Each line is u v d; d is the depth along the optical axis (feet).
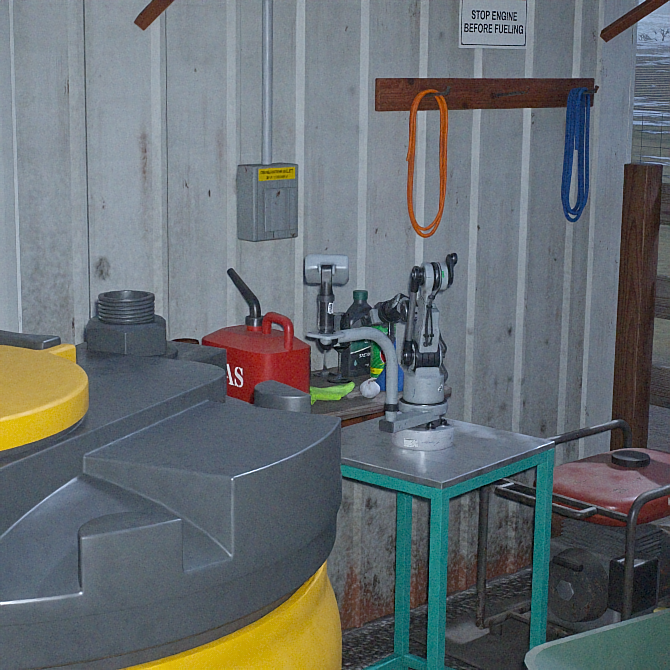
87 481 5.383
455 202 13.678
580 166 14.352
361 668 12.676
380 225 13.046
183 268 11.608
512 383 14.675
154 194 11.288
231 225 11.839
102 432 5.544
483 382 14.363
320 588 6.091
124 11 10.854
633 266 14.904
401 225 13.230
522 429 14.903
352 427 11.024
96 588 4.895
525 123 14.166
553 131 14.504
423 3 12.957
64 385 5.539
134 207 11.193
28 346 6.285
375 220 12.993
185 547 5.167
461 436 10.802
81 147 10.720
